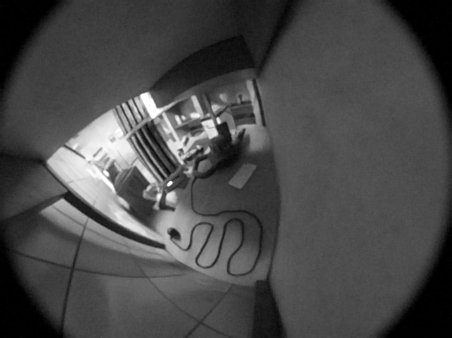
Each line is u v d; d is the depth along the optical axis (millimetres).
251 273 145
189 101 1771
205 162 586
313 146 70
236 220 295
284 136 200
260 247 198
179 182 695
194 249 246
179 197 860
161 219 717
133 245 160
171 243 273
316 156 65
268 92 251
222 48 113
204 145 1446
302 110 75
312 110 53
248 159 487
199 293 84
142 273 69
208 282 151
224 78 242
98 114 79
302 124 87
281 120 196
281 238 168
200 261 208
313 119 57
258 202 316
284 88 102
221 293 98
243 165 458
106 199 307
